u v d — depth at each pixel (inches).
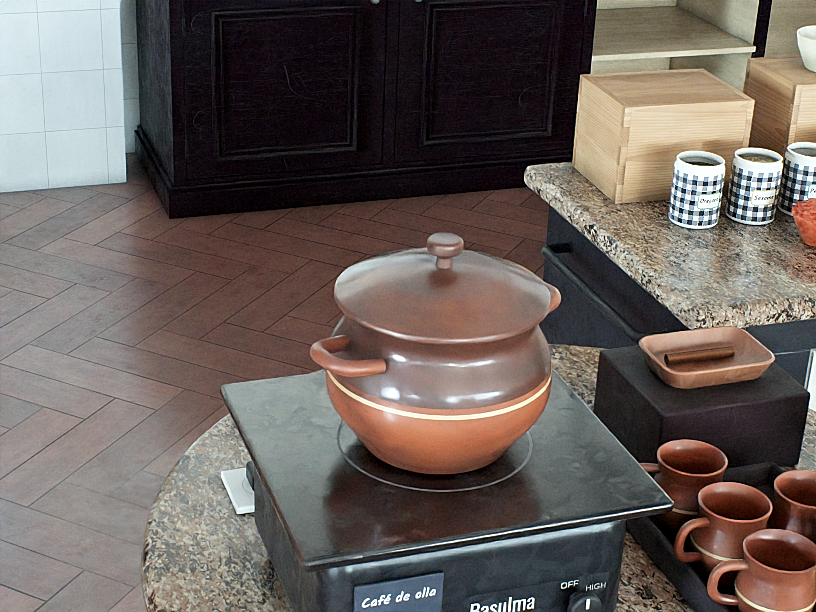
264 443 57.46
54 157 195.51
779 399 69.41
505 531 52.84
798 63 106.65
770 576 57.30
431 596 53.85
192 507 66.29
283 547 57.86
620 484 55.76
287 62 186.26
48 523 126.94
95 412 144.27
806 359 90.72
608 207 99.07
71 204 192.29
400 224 190.39
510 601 55.40
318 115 190.61
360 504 53.86
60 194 195.29
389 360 53.27
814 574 57.74
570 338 105.37
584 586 56.30
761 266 91.14
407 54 191.08
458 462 54.79
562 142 203.96
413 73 192.46
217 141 187.04
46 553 123.00
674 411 67.80
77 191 196.48
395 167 197.32
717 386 70.13
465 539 52.37
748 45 208.03
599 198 100.51
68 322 161.60
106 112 195.26
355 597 52.74
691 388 69.60
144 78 201.43
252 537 64.38
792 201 98.35
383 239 185.75
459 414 52.99
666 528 65.02
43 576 120.13
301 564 50.88
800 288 88.39
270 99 187.58
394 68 191.35
